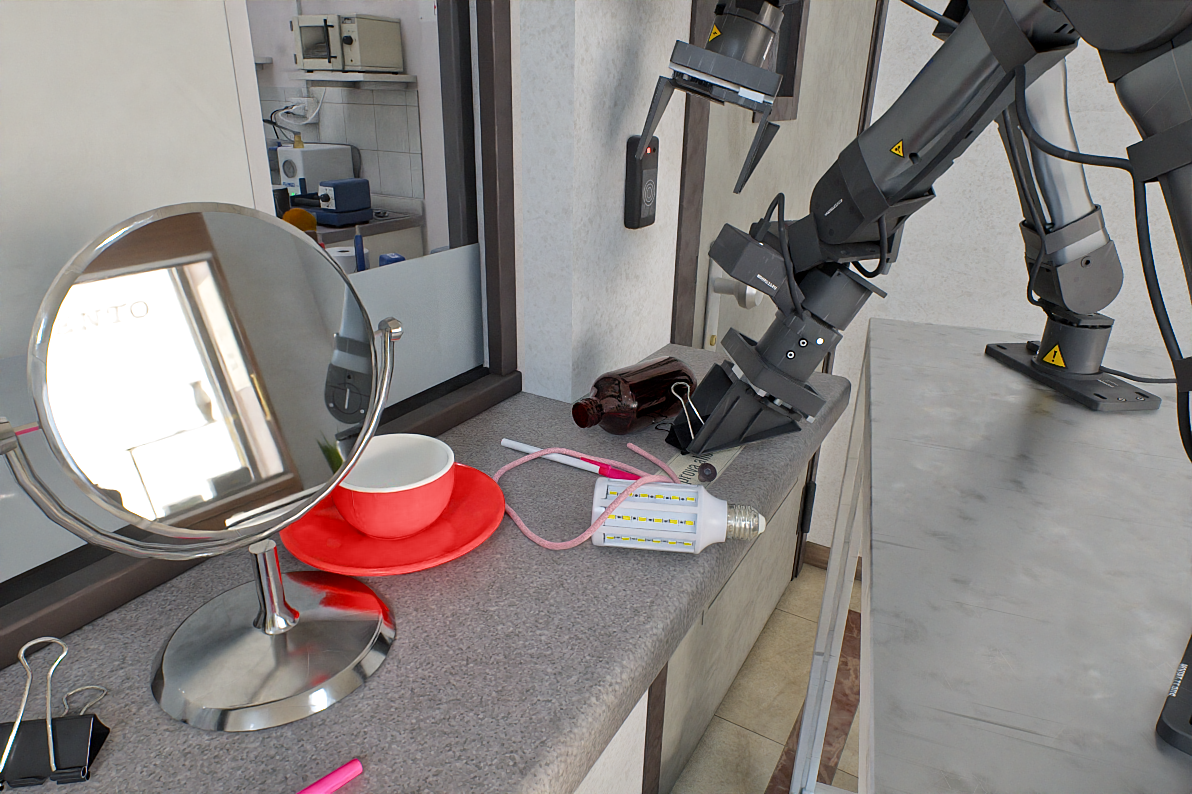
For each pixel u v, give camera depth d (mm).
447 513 572
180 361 356
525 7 676
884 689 390
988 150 1675
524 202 745
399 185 2593
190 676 405
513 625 467
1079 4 399
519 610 480
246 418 381
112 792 352
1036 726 369
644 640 459
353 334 426
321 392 413
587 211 743
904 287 1859
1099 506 571
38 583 466
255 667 409
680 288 971
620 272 831
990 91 483
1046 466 631
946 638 428
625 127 773
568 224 727
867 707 392
